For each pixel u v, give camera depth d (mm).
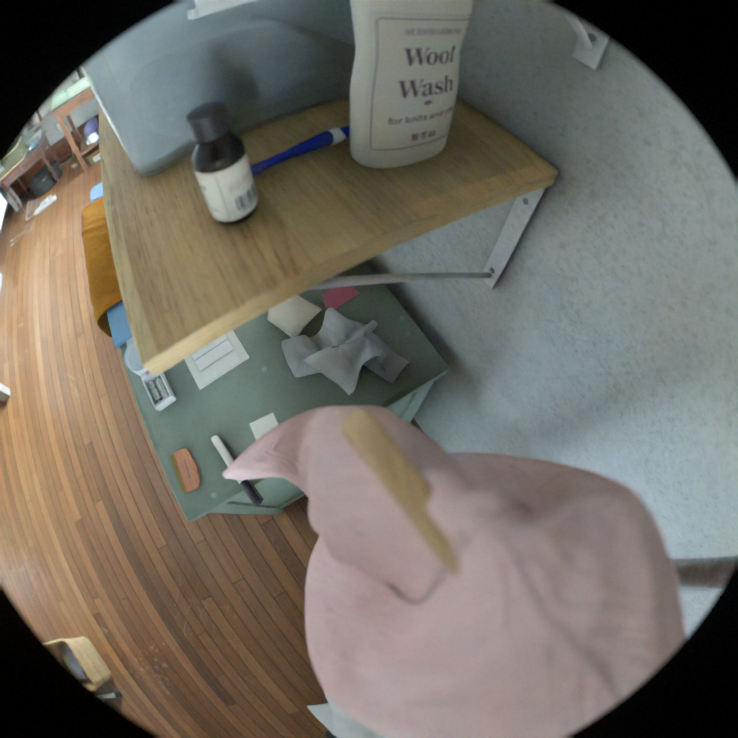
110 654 1021
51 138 1907
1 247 1872
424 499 111
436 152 265
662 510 346
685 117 130
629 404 351
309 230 238
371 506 134
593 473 160
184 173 265
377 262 796
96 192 864
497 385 621
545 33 177
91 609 1099
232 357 680
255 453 263
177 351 214
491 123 300
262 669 1089
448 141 282
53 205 1985
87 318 1609
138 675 1001
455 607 86
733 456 217
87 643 995
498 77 260
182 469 596
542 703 50
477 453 271
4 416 1394
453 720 59
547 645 57
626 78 152
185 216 245
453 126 292
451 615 85
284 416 644
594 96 191
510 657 59
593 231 289
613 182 235
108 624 1085
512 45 215
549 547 75
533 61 213
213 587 1209
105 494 1309
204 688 1024
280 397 656
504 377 587
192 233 239
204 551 1260
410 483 116
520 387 557
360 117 218
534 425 571
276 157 251
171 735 874
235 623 1160
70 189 2038
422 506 110
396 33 148
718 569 117
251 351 685
